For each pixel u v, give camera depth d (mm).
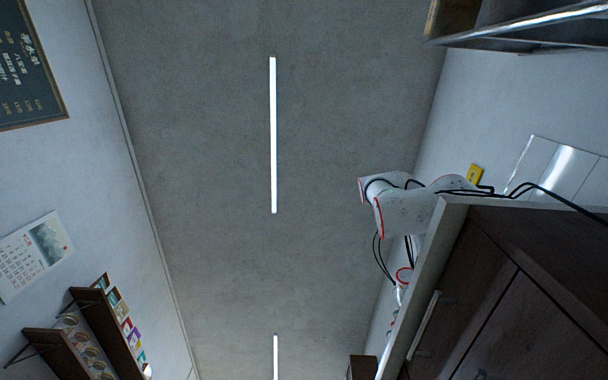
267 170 2134
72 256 1576
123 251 2017
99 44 1653
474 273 421
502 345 353
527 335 316
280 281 2770
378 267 2659
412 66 1749
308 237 2474
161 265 2567
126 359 1929
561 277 290
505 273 356
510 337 341
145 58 1737
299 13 1609
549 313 289
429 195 625
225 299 2919
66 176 1503
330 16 1615
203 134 1990
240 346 3365
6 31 1157
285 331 3200
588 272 301
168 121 1943
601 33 677
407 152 2048
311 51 1710
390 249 2540
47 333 1317
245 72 1775
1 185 1189
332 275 2720
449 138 1601
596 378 240
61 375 1518
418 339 514
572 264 313
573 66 856
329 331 3193
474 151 1347
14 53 1193
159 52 1719
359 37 1669
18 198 1262
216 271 2705
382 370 720
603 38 683
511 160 1094
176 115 1921
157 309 2548
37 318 1391
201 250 2565
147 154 2073
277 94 1843
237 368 3626
